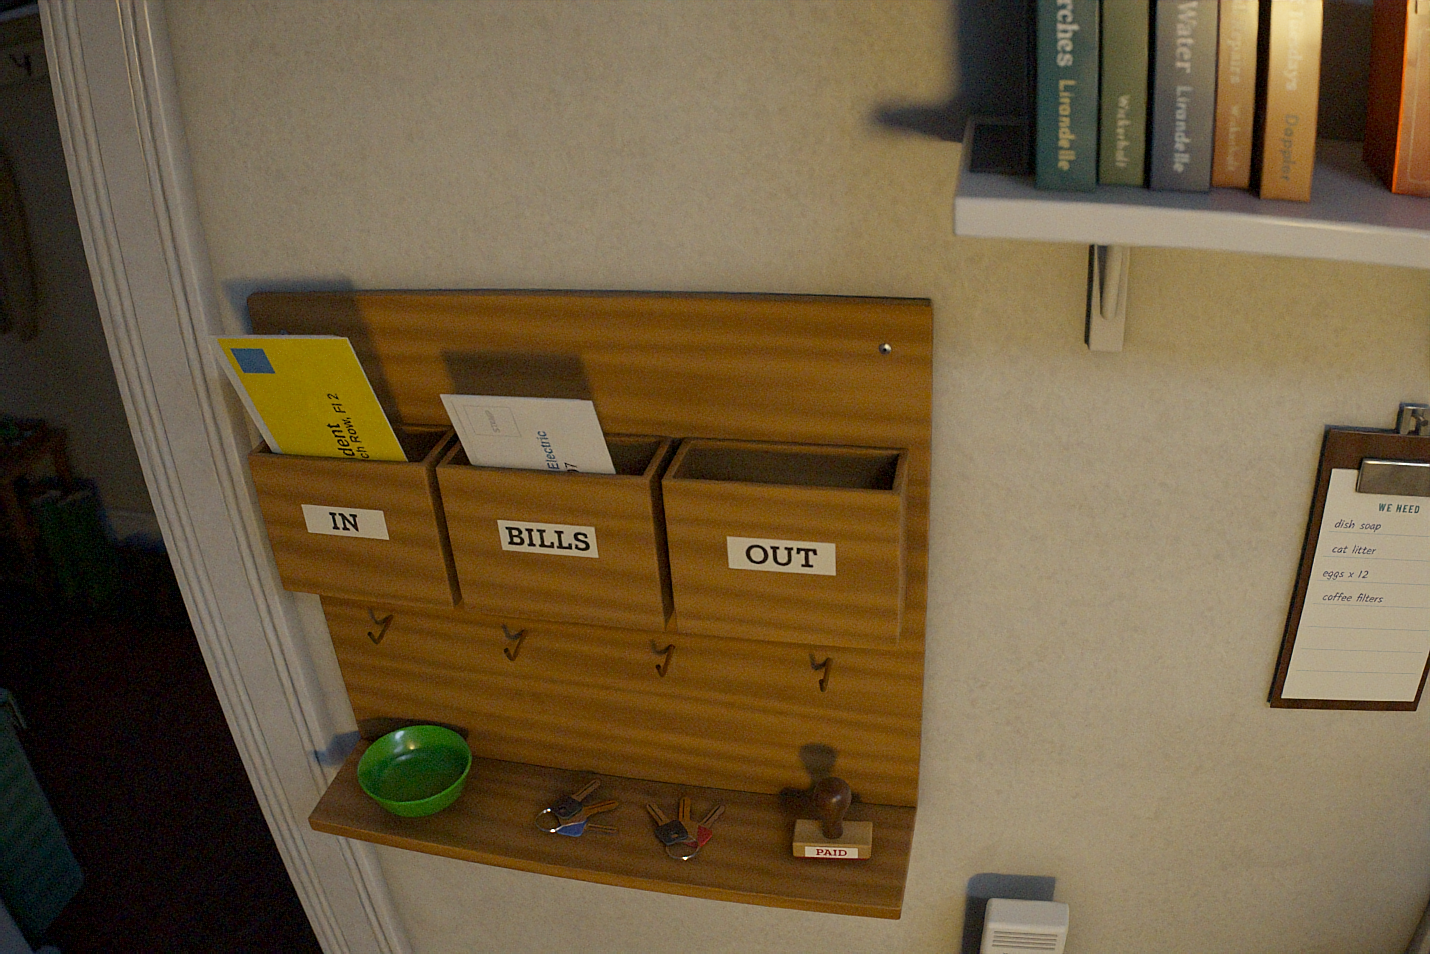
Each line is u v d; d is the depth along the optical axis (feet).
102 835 8.404
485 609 2.850
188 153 2.701
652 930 3.704
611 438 2.757
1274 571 2.623
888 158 2.375
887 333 2.511
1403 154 1.767
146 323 2.916
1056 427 2.578
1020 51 2.210
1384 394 2.359
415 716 3.382
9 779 6.747
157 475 3.143
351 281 2.780
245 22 2.504
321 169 2.651
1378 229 1.652
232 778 9.034
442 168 2.590
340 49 2.495
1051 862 3.203
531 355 2.719
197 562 3.275
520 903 3.787
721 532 2.596
